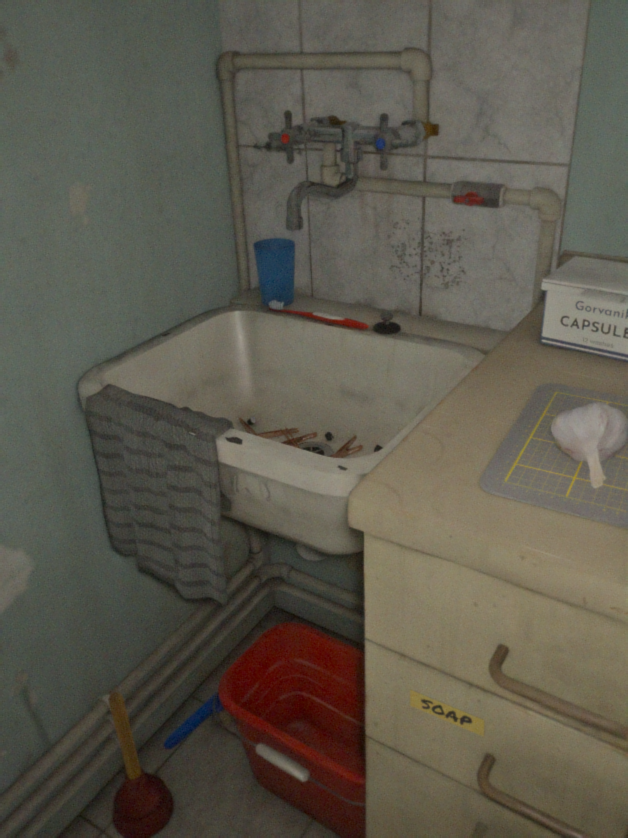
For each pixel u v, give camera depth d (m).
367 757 0.798
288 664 1.398
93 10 0.954
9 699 1.110
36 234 0.960
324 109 1.117
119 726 1.185
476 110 0.996
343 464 0.803
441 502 0.598
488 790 0.656
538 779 0.666
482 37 0.952
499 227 1.049
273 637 1.362
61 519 1.114
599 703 0.588
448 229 1.092
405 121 1.008
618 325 0.799
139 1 1.012
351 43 1.050
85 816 1.309
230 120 1.193
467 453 0.662
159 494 0.966
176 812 1.307
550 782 0.659
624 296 0.780
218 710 1.428
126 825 1.258
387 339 1.106
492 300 1.103
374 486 0.622
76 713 1.245
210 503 0.907
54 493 1.090
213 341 1.219
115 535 1.065
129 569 1.275
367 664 0.728
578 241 1.006
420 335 1.107
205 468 0.880
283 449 0.836
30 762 1.179
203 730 1.455
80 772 1.261
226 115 1.190
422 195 1.070
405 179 1.095
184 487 0.922
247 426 1.214
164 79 1.083
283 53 1.099
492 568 0.562
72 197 0.994
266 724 1.182
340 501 0.851
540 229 0.999
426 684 0.693
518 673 0.622
